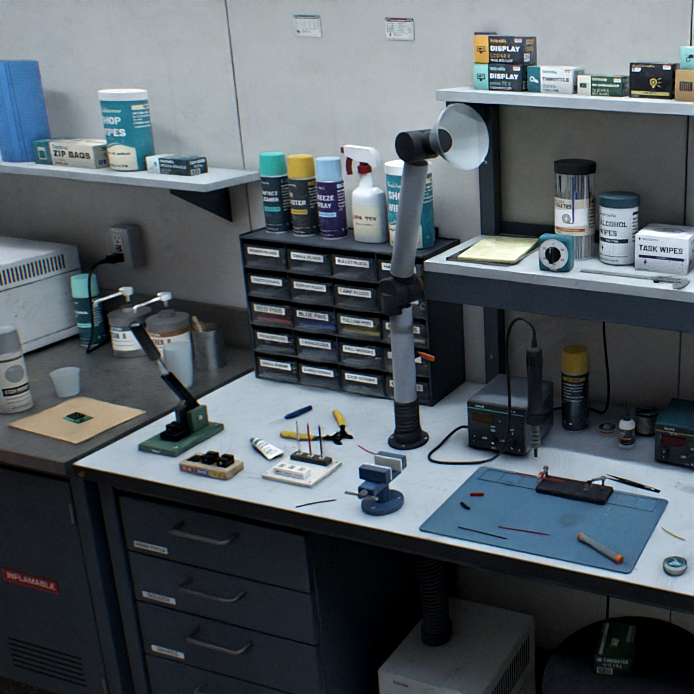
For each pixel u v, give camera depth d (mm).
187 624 1876
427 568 1943
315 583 1753
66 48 2329
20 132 2261
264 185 2112
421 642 1999
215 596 1773
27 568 1985
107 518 1853
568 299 1752
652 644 1707
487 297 1806
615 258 1827
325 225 2091
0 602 2049
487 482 1748
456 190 2101
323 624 1793
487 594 2415
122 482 1750
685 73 1684
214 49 2193
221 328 2269
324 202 2075
